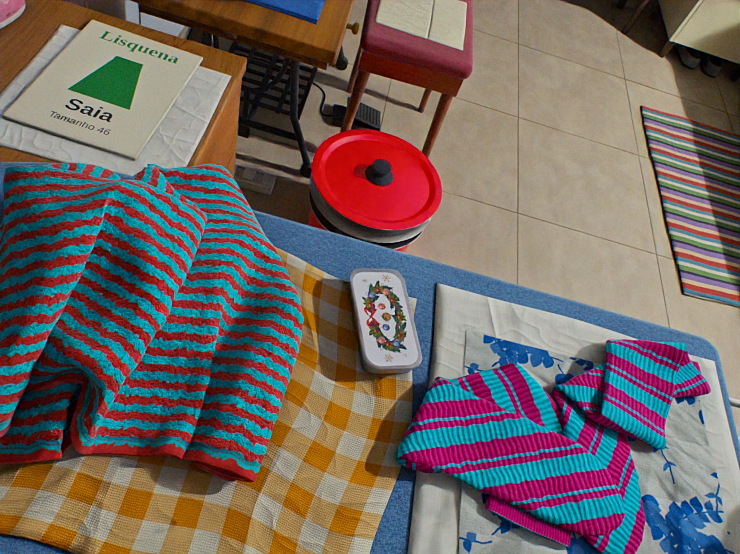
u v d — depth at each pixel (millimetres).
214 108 794
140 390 408
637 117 2383
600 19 2783
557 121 2231
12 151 676
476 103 2169
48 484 371
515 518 425
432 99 2118
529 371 507
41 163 510
